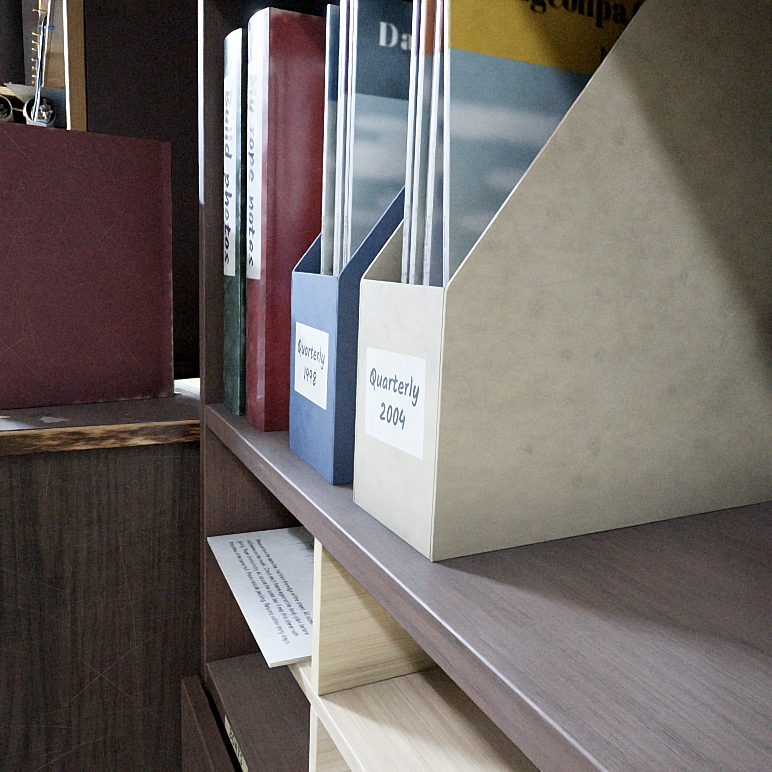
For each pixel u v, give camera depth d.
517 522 0.336
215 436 0.637
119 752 0.713
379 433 0.358
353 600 0.426
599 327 0.339
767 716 0.217
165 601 0.707
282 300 0.525
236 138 0.553
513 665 0.239
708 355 0.376
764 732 0.210
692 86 0.340
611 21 0.360
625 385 0.353
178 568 0.707
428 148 0.346
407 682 0.444
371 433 0.366
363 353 0.372
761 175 0.371
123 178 0.708
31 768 0.678
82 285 0.702
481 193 0.333
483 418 0.317
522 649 0.249
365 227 0.437
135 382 0.746
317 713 0.427
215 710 0.681
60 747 0.686
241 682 0.640
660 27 0.325
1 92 1.963
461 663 0.255
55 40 1.548
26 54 2.288
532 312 0.320
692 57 0.337
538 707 0.217
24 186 0.661
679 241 0.353
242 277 0.567
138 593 0.694
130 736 0.715
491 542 0.331
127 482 0.672
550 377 0.330
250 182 0.527
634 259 0.342
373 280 0.359
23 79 2.174
